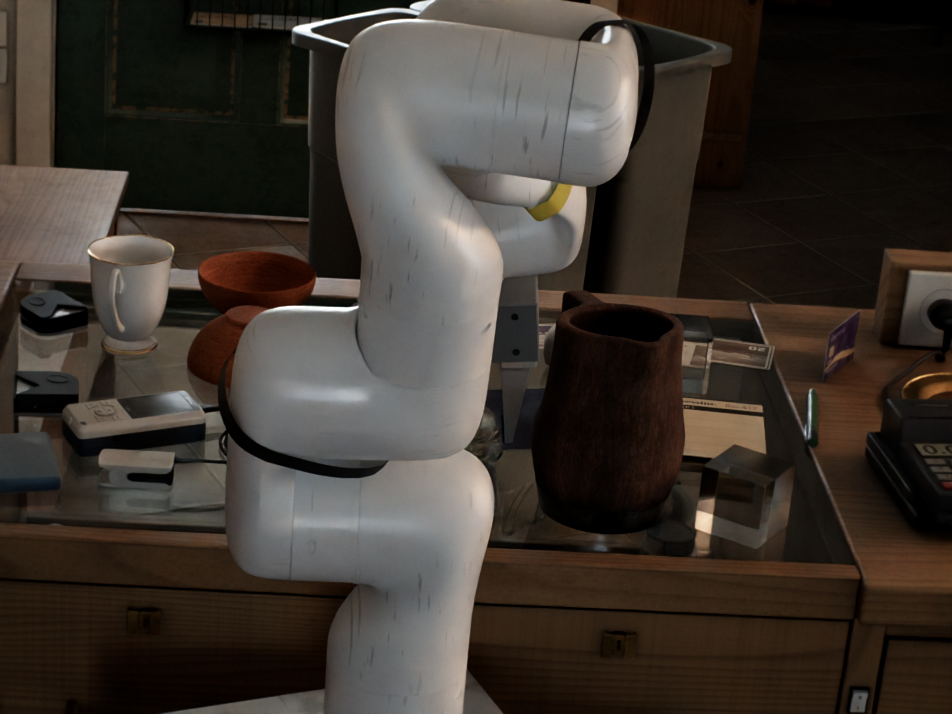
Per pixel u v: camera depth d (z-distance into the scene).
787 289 5.189
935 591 1.853
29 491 1.887
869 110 6.705
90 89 5.219
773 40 7.427
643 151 3.603
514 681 1.891
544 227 1.638
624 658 1.878
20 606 1.846
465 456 1.456
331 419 1.354
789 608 1.869
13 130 5.246
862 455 2.091
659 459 1.874
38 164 5.264
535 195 1.550
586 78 1.283
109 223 3.926
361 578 1.446
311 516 1.418
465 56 1.287
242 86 5.232
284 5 5.163
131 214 5.332
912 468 1.977
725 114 5.801
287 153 5.299
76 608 1.849
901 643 1.891
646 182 3.636
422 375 1.341
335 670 1.487
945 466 1.963
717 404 2.153
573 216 1.591
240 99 5.244
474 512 1.435
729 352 2.306
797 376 2.260
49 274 2.368
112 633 1.859
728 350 2.311
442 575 1.436
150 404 2.005
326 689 1.509
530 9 1.401
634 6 5.681
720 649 1.886
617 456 1.859
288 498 1.414
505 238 1.637
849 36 7.568
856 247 5.508
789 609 1.870
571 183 1.318
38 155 5.256
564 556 1.856
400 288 1.304
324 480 1.423
